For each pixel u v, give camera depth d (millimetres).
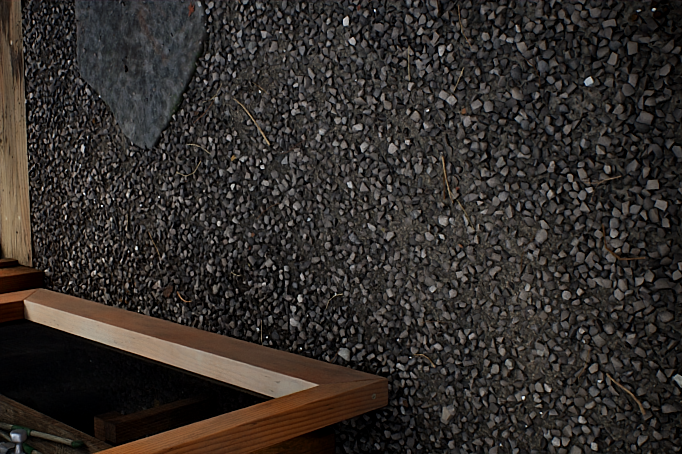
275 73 1361
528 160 1071
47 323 1715
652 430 994
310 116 1318
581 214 1026
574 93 1020
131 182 1660
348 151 1273
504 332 1116
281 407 1113
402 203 1213
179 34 1506
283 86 1350
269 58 1365
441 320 1186
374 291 1264
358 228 1273
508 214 1091
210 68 1462
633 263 988
